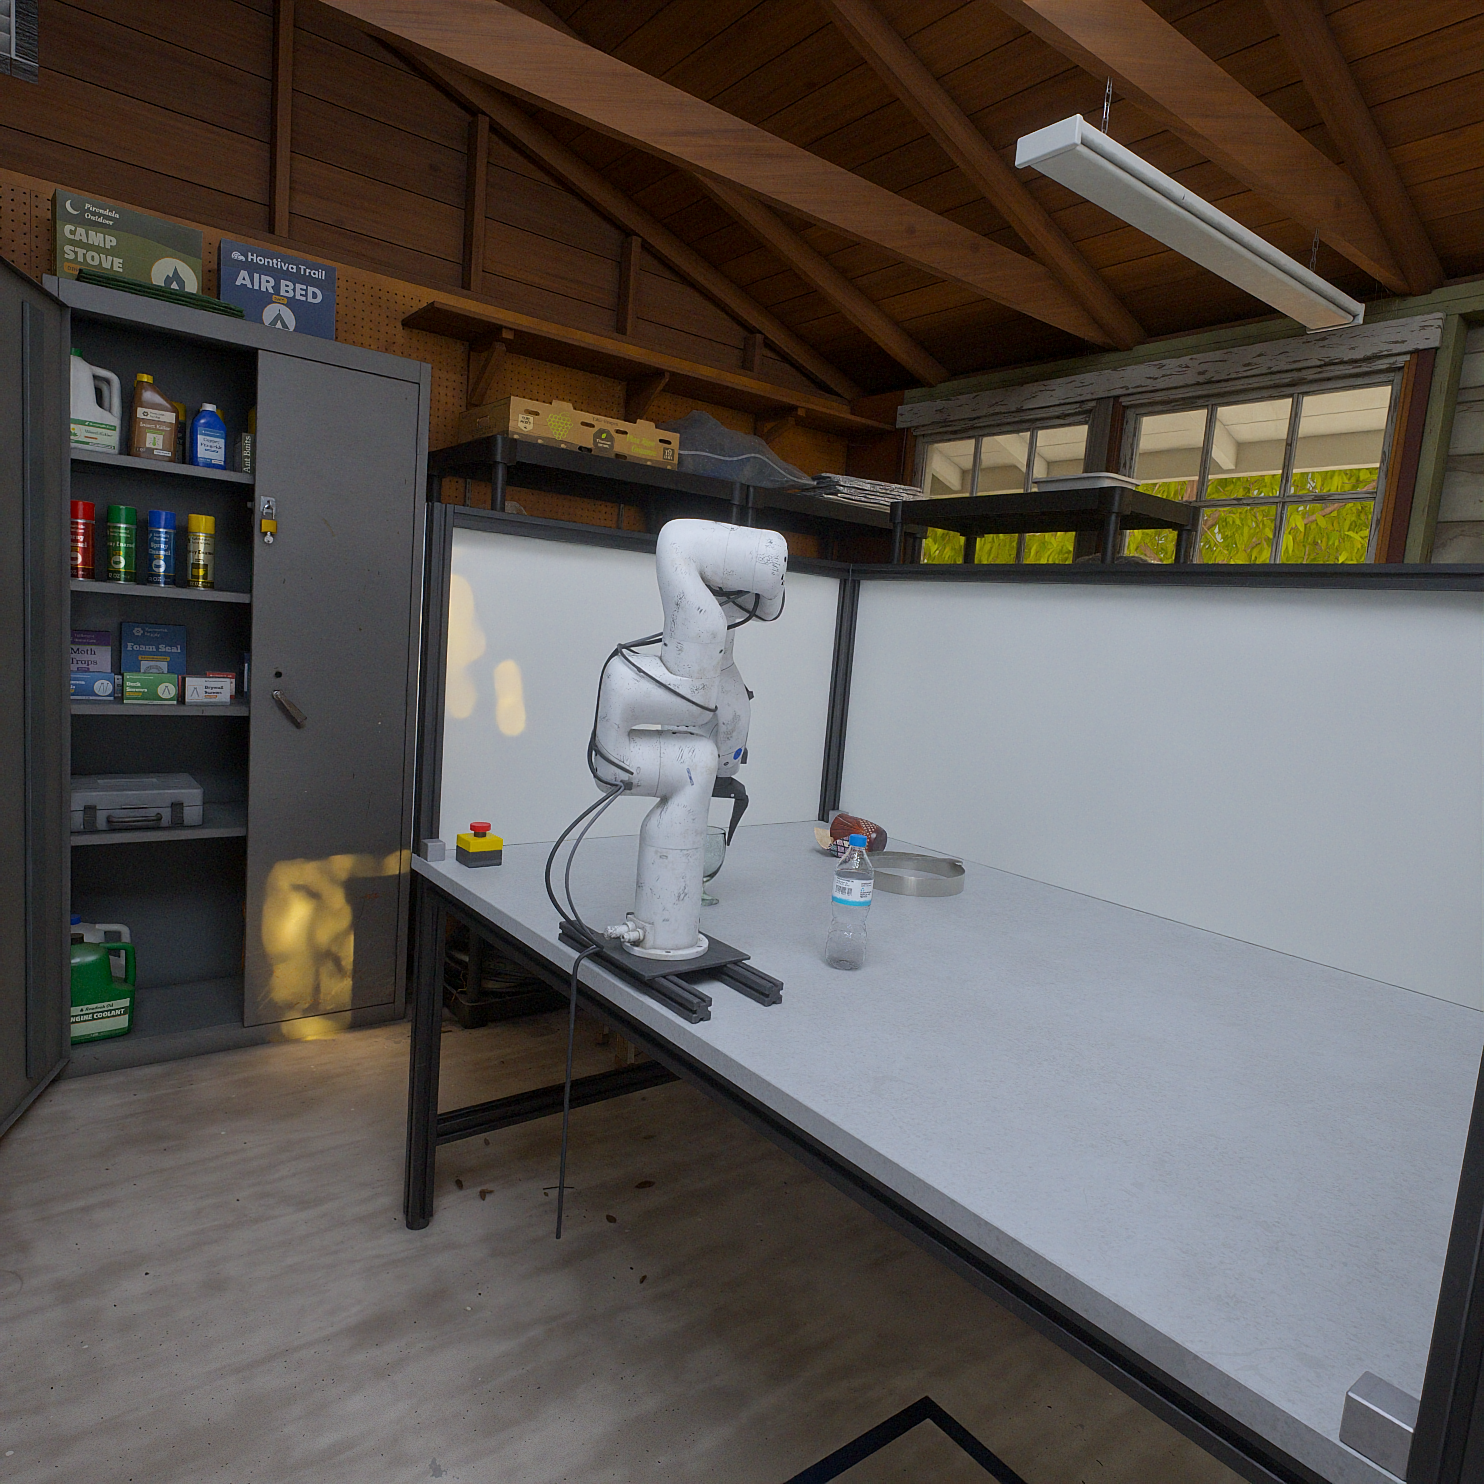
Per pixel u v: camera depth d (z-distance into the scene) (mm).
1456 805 1563
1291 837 1757
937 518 3682
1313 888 1729
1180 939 1804
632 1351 1750
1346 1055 1315
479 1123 2103
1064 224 2983
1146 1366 764
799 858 2201
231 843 3083
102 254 2539
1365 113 2275
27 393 2122
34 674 2213
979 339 3737
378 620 2842
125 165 2766
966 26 2428
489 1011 3062
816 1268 2021
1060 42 1704
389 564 2839
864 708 2582
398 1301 1827
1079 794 2089
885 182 3070
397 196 3212
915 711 2445
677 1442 1564
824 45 2632
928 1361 1785
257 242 2908
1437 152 2328
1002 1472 1557
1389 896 1637
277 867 2770
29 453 2138
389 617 2860
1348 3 2063
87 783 2655
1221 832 1854
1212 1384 714
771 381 4121
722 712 1487
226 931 3110
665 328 3881
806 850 2288
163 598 2876
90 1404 1544
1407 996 1583
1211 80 1956
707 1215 2172
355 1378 1639
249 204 2962
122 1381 1594
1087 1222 877
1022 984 1490
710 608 1277
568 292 3615
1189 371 3143
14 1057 2235
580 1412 1607
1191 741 1898
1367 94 2246
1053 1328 829
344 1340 1720
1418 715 1602
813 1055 1178
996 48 2463
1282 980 1613
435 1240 2010
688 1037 1225
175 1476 1432
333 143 3076
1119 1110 1100
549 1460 1511
